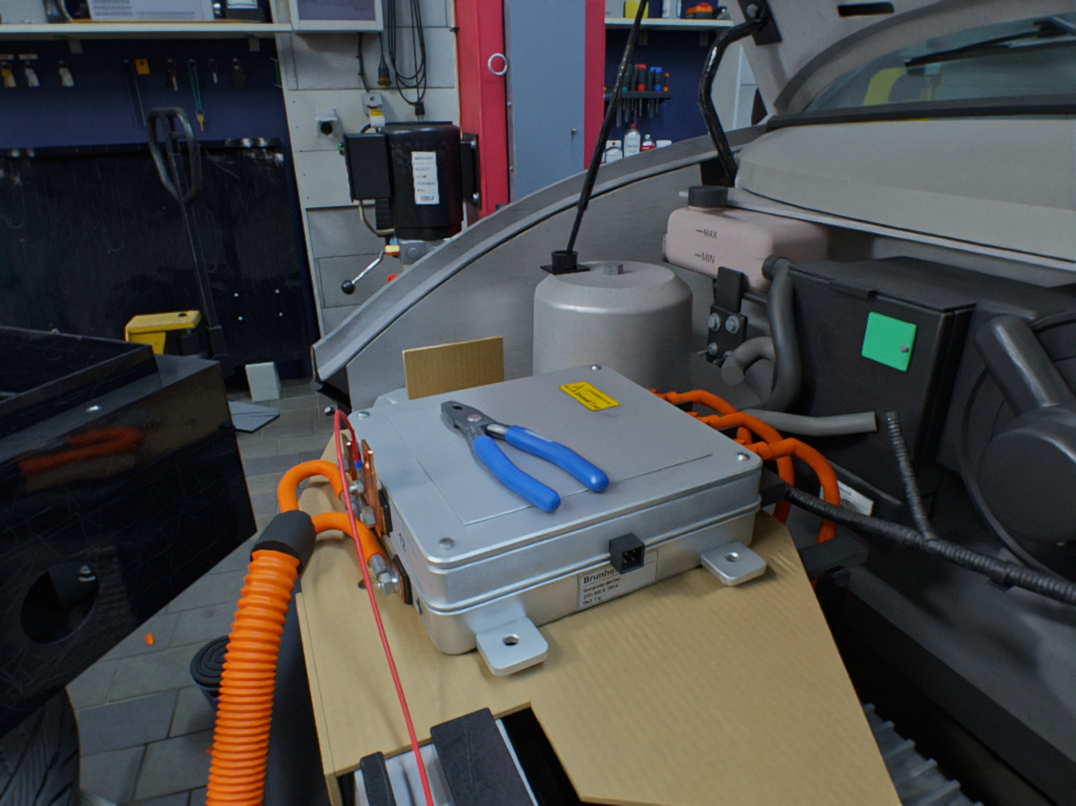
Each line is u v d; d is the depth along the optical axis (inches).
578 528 16.19
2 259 92.10
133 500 21.19
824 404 25.50
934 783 15.71
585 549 16.53
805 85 37.65
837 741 13.71
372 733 14.10
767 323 36.93
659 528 17.48
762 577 18.54
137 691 52.33
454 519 16.21
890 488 23.36
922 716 49.00
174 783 45.05
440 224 55.15
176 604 61.68
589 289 30.18
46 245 93.26
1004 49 29.56
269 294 102.70
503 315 35.46
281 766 23.11
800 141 35.31
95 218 94.29
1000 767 45.04
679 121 119.09
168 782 45.11
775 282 26.06
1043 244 19.60
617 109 112.65
